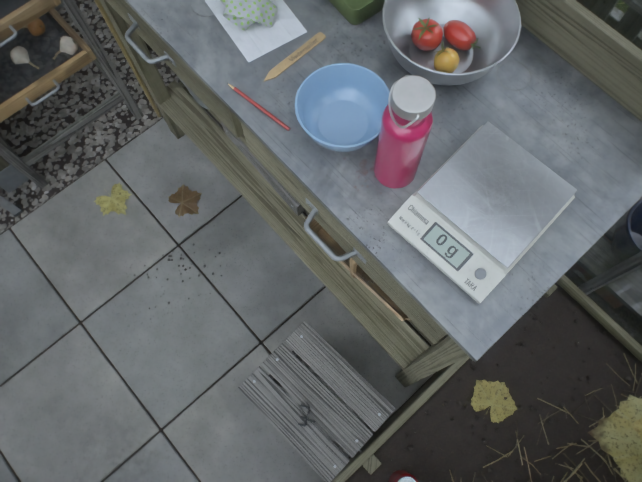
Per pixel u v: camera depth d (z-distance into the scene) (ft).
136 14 3.490
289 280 5.673
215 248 5.789
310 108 3.010
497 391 4.782
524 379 4.846
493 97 3.129
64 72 5.064
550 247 2.828
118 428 5.190
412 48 3.233
